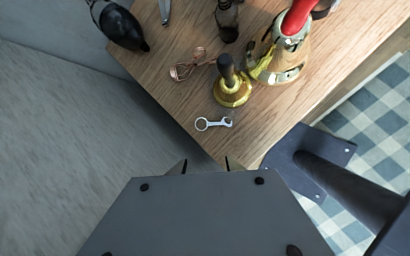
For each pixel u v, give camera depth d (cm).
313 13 23.5
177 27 32.1
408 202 26.1
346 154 93.1
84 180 16.4
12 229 10.5
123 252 6.5
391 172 88.2
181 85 32.0
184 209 8.3
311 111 99.5
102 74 41.2
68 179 15.4
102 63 42.4
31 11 26.1
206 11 30.3
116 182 18.9
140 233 7.2
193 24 31.1
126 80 53.5
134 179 11.1
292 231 6.7
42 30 28.8
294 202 8.1
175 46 32.3
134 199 9.3
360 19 23.5
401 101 86.7
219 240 6.6
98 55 40.0
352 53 23.8
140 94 50.0
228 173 10.8
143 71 34.6
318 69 25.1
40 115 18.8
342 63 24.2
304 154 90.1
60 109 21.7
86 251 6.7
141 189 9.8
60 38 31.6
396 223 26.4
